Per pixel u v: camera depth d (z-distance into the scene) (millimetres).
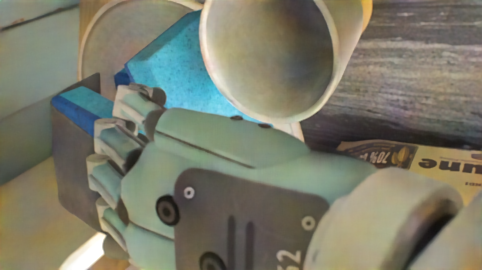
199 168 105
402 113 286
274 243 93
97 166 146
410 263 77
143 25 335
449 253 63
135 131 162
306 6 279
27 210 460
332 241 81
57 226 457
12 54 377
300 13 282
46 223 456
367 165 98
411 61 267
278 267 93
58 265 429
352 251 78
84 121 275
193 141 107
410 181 85
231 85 242
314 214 91
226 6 228
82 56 370
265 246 94
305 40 283
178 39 246
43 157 502
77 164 293
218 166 105
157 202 109
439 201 84
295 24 283
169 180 108
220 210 100
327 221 89
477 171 240
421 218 79
